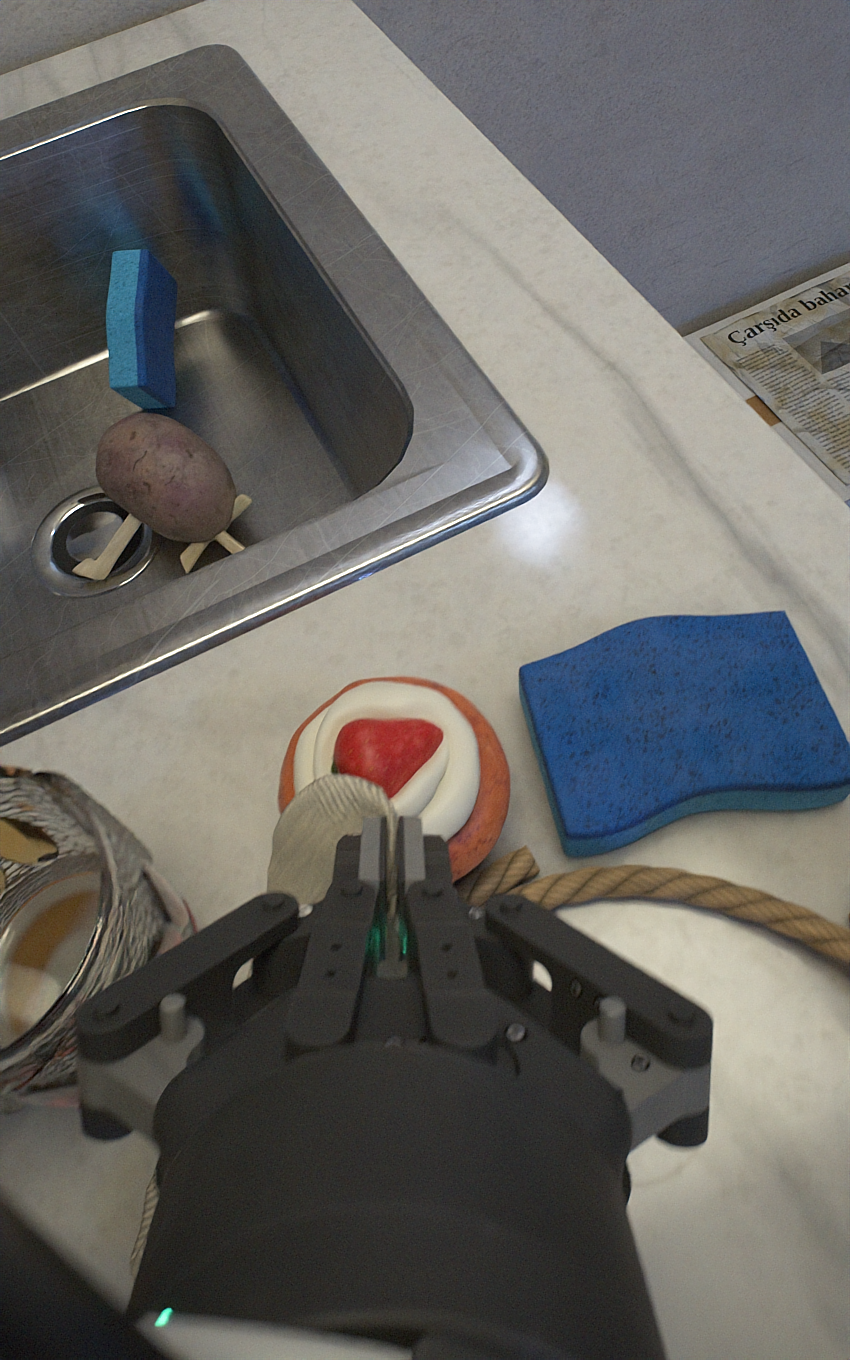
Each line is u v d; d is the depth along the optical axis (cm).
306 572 42.4
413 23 83.8
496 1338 10.7
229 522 64.0
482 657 39.4
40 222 68.7
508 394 47.2
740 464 43.1
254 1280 11.5
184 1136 16.6
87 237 70.9
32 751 39.7
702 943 32.4
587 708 34.8
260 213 62.1
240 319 78.0
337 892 23.8
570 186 105.1
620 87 98.2
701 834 34.4
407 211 56.0
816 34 104.2
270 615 41.6
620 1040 19.5
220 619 41.6
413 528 43.0
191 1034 20.0
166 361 71.8
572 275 51.3
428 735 30.7
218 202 70.6
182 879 35.9
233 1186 13.1
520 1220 12.3
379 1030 19.1
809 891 32.9
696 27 96.8
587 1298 11.7
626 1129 17.0
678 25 95.7
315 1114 13.7
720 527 41.4
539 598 40.6
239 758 38.3
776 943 32.1
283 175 59.1
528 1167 13.2
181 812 37.4
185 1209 13.4
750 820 34.5
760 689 34.3
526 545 42.2
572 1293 11.6
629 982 20.3
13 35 71.2
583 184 105.7
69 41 73.2
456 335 49.9
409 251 54.0
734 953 32.1
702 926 32.7
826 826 34.0
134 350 67.5
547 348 48.5
